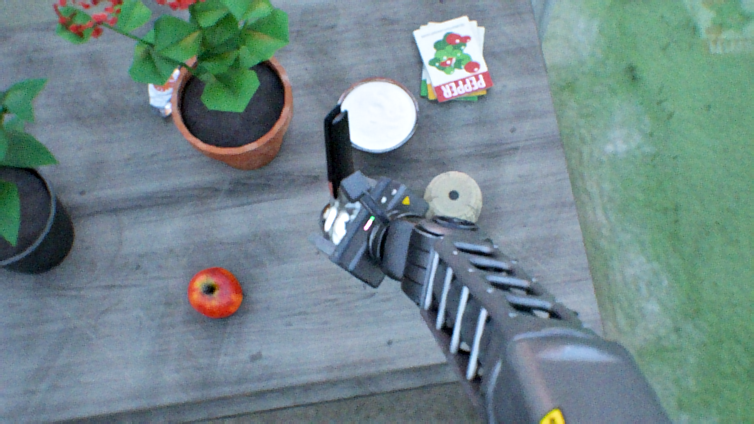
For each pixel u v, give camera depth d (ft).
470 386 2.088
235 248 3.930
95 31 2.814
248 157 3.668
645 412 1.581
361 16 4.244
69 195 4.023
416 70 4.155
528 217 3.935
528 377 1.650
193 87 3.733
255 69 3.746
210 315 3.717
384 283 3.867
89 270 3.919
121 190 4.023
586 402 1.587
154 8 4.287
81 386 3.774
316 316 3.833
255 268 3.902
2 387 3.782
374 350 3.784
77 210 4.001
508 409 1.692
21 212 3.606
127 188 4.025
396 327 3.810
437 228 2.787
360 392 5.359
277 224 3.957
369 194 2.929
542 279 3.853
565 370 1.668
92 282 3.903
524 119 4.070
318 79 4.156
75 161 4.070
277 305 3.852
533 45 4.176
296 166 4.034
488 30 4.205
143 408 3.750
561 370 1.667
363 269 3.136
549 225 3.922
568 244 3.895
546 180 3.983
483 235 2.823
